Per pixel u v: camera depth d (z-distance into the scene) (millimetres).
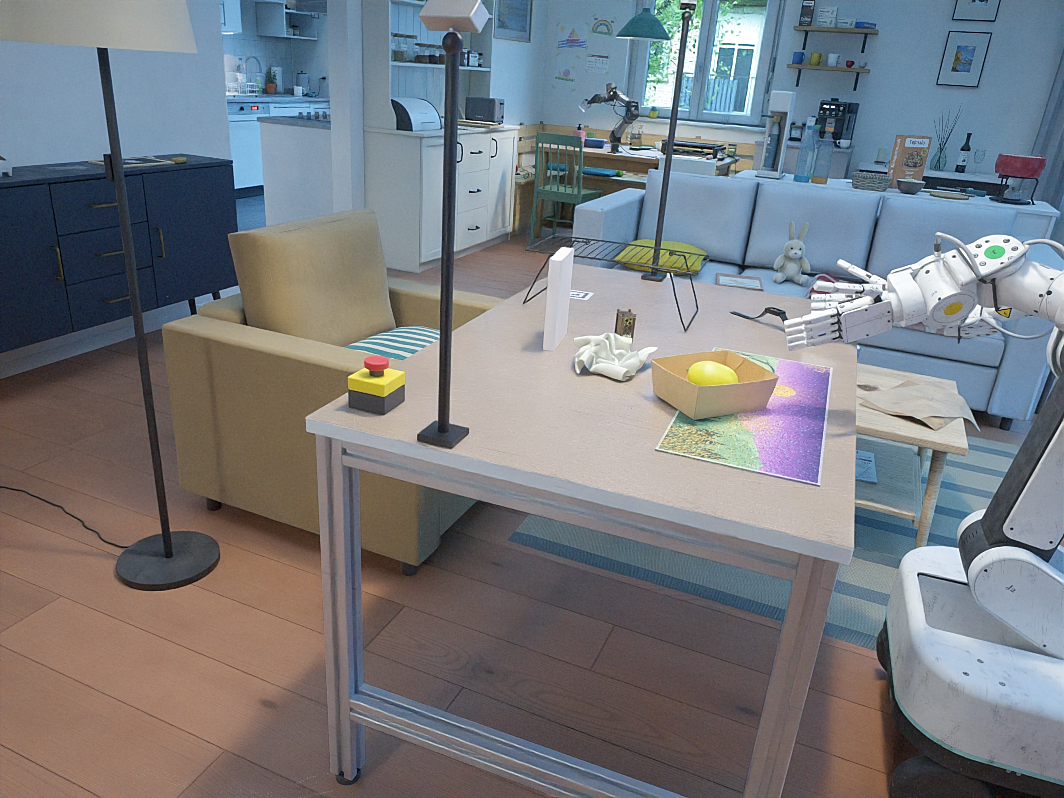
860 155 6675
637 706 1798
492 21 5999
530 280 5356
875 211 3887
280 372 2072
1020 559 1426
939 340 3410
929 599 1715
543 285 2118
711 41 6937
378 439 1214
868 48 6398
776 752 1169
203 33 3830
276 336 2158
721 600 2184
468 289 5037
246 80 7400
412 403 1331
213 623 1963
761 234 4075
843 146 6189
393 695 1476
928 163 6496
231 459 2255
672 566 2315
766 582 2271
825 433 1320
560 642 1982
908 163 4319
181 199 3499
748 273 4063
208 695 1744
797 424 1348
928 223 3769
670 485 1123
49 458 2673
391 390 1283
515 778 1371
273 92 8164
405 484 2028
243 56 7904
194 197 3563
